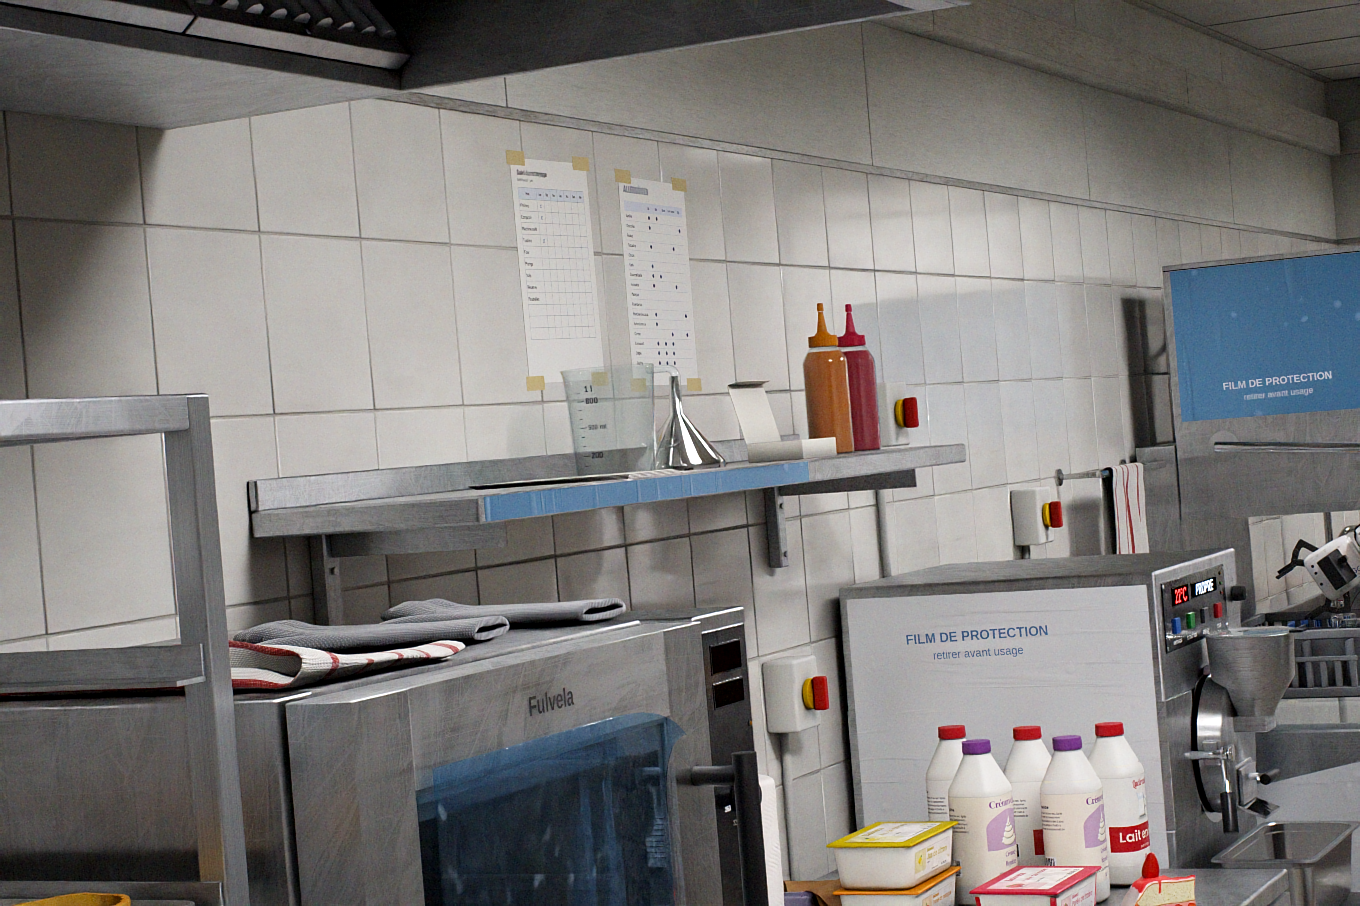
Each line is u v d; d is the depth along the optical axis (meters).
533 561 3.345
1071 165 5.560
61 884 1.836
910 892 3.485
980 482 4.896
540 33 2.500
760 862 2.242
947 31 4.781
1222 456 5.684
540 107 3.450
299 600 2.870
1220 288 5.674
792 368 4.139
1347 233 7.944
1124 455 5.757
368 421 3.021
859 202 4.449
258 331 2.837
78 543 2.540
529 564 3.335
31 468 2.486
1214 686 4.120
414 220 3.144
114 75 2.325
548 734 2.046
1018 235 5.205
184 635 1.784
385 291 3.074
